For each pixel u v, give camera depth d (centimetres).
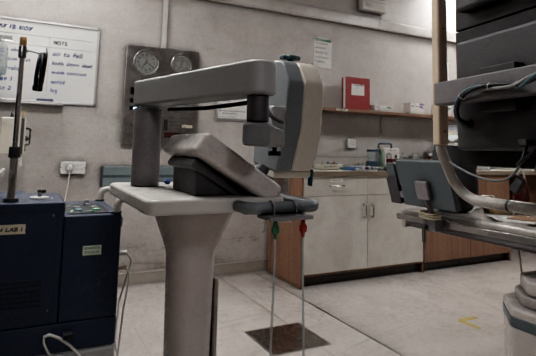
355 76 481.7
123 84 374.2
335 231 386.1
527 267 455.4
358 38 487.5
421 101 521.3
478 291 372.2
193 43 404.0
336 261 384.2
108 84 368.9
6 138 279.4
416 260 423.5
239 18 426.2
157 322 291.4
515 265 462.5
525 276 175.0
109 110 367.7
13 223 148.2
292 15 452.6
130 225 368.0
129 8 381.3
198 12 408.4
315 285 378.7
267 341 265.8
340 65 474.1
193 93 105.7
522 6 114.5
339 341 268.6
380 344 265.7
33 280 149.3
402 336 277.8
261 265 416.2
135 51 376.0
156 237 376.4
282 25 446.5
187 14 403.7
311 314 311.8
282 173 138.6
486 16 125.3
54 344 150.7
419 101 519.9
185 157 107.6
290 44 448.9
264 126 91.3
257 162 146.3
